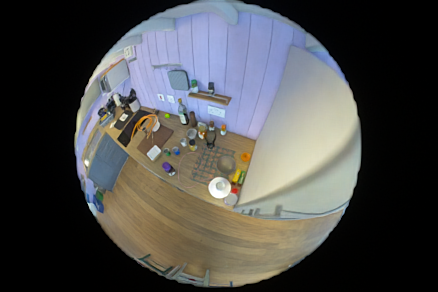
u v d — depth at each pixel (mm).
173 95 946
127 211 1268
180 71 672
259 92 638
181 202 1514
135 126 1084
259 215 322
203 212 1452
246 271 775
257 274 651
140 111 1234
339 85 52
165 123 1115
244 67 541
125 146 953
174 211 1426
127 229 1041
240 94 710
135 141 994
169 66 678
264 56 433
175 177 831
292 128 246
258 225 1323
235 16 237
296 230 1152
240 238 1221
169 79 766
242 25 307
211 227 1328
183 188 790
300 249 814
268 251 1014
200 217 1408
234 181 808
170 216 1375
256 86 613
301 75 209
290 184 171
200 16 285
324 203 164
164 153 936
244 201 503
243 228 1314
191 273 733
